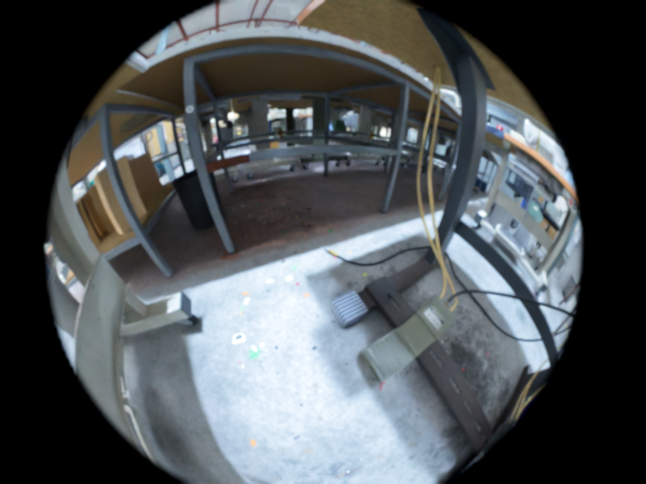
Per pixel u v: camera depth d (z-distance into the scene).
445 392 0.178
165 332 0.331
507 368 0.155
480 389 0.166
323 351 0.351
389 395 0.250
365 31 0.099
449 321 0.243
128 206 0.269
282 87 0.660
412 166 2.102
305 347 0.358
